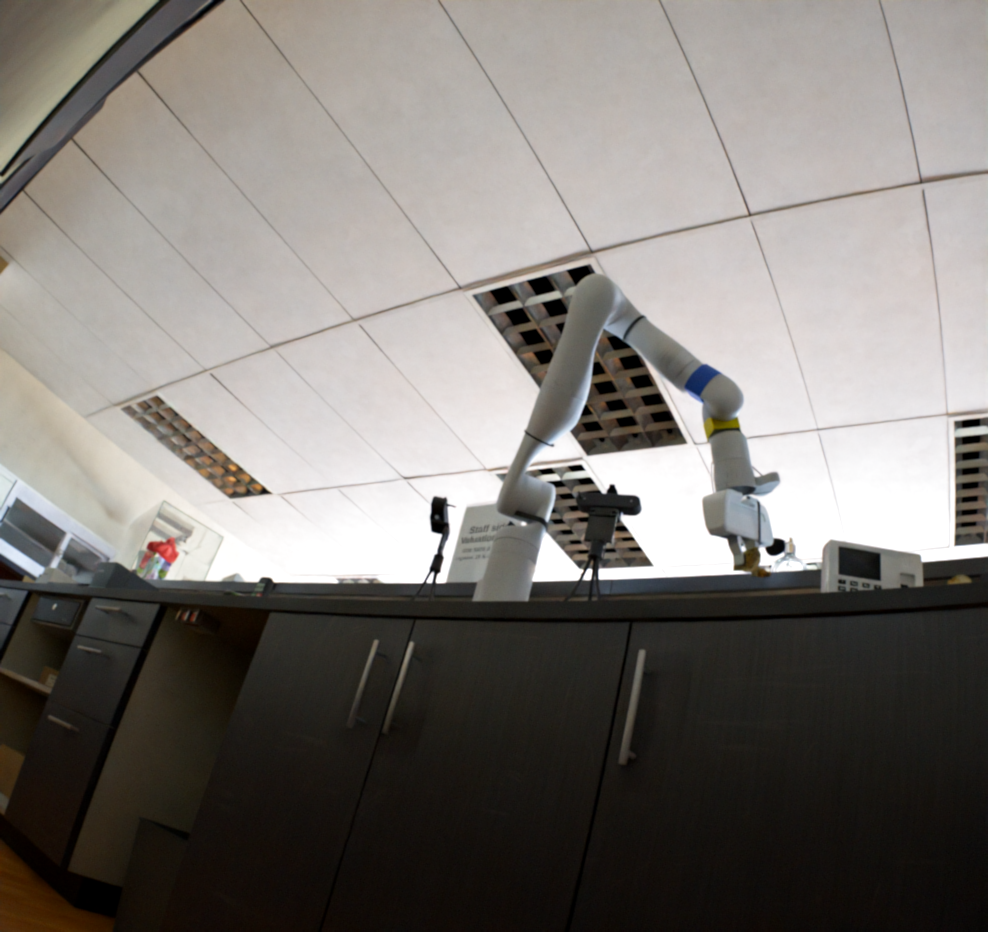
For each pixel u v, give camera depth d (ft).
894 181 6.415
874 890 2.098
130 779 4.988
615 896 2.580
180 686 5.569
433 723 3.555
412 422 12.383
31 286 11.508
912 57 5.246
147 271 10.493
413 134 7.498
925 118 5.710
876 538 11.902
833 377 9.023
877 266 7.364
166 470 16.780
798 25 5.386
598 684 3.235
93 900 4.427
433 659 3.809
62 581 8.019
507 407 11.387
